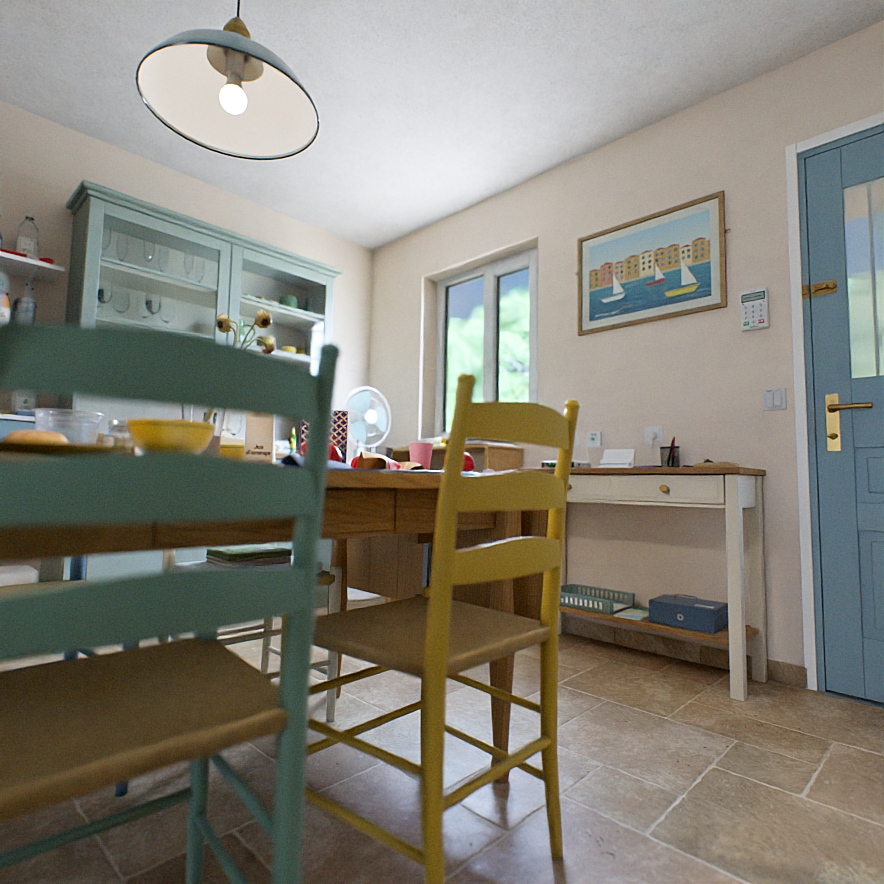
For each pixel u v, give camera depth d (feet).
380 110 8.521
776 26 6.838
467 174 10.238
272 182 10.640
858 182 6.771
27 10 6.811
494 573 3.083
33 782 1.715
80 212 8.724
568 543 9.207
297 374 2.217
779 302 7.277
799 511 6.907
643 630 8.211
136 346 1.775
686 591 7.823
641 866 3.520
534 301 10.457
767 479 7.217
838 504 6.664
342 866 3.466
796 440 6.988
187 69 4.389
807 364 7.001
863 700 6.344
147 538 2.683
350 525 3.553
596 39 7.089
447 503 2.906
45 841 2.722
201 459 1.927
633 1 6.524
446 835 3.792
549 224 9.976
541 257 10.045
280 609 2.199
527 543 3.300
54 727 2.150
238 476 2.026
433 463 11.497
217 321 4.185
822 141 7.038
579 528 9.085
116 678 2.687
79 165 9.176
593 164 9.426
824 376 6.863
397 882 3.337
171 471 1.857
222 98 4.320
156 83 4.303
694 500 6.818
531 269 10.565
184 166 10.152
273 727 2.252
